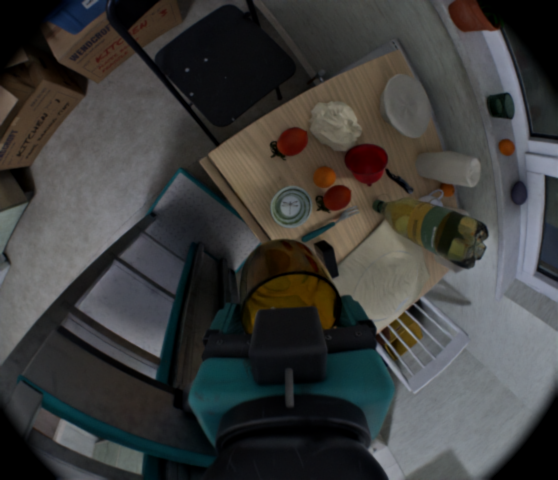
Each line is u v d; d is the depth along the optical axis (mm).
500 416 745
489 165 504
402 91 431
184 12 792
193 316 589
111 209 1088
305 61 986
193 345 537
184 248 1116
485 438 711
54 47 442
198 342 563
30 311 1126
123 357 382
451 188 569
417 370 1428
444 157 461
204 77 615
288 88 1074
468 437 797
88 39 503
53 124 783
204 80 619
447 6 264
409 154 556
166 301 640
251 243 1183
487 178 541
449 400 1085
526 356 625
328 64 878
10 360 165
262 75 650
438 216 350
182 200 1035
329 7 572
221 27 556
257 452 57
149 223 909
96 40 543
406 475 843
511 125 414
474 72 339
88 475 142
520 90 325
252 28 577
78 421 162
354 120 447
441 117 573
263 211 529
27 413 112
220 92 645
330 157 517
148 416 243
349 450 57
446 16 282
